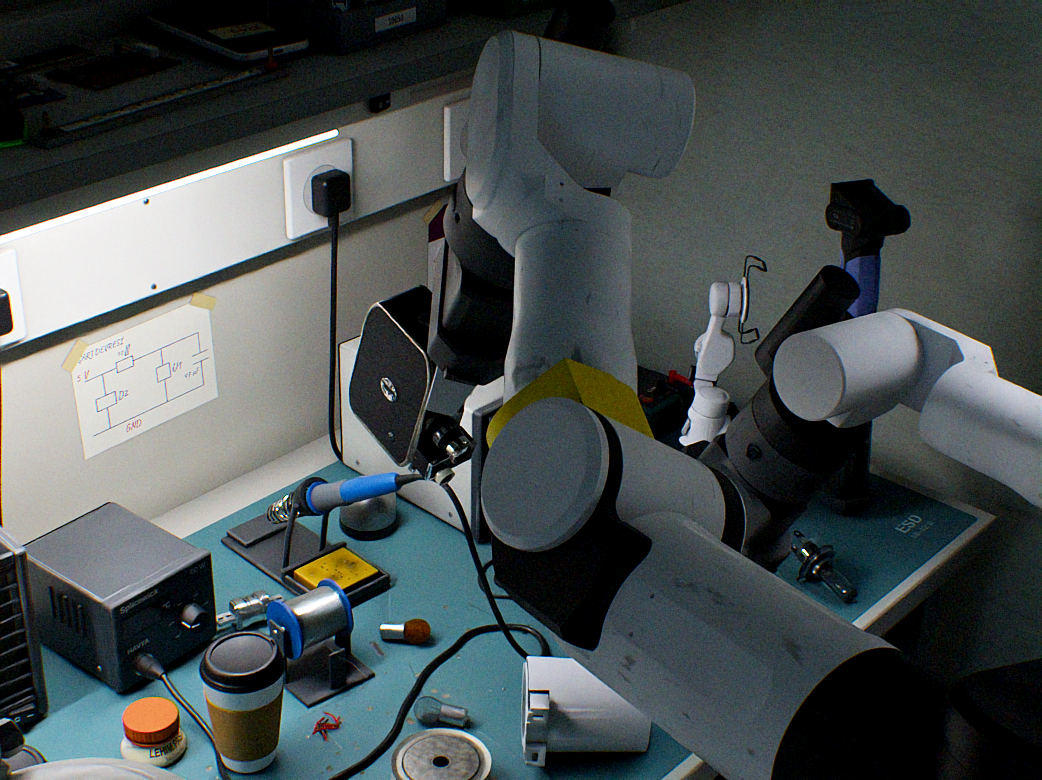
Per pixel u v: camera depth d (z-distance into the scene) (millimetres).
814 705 664
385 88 1331
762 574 738
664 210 2009
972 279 1753
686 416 1834
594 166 948
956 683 632
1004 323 1746
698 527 792
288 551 1535
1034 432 1072
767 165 1881
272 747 1303
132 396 1557
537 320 865
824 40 1772
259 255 1576
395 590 1535
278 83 1283
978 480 1839
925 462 1879
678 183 1979
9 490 1485
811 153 1835
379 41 1379
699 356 1543
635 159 946
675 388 1789
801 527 1649
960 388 1115
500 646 1464
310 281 1686
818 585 1561
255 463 1719
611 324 865
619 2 1525
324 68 1320
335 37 1346
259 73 1285
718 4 1848
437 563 1576
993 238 1719
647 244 2048
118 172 1158
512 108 895
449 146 1715
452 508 1610
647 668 731
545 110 916
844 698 660
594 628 756
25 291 1384
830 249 1864
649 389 1813
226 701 1258
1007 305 1736
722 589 726
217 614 1495
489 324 1042
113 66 1302
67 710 1372
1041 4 1594
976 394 1107
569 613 757
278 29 1357
